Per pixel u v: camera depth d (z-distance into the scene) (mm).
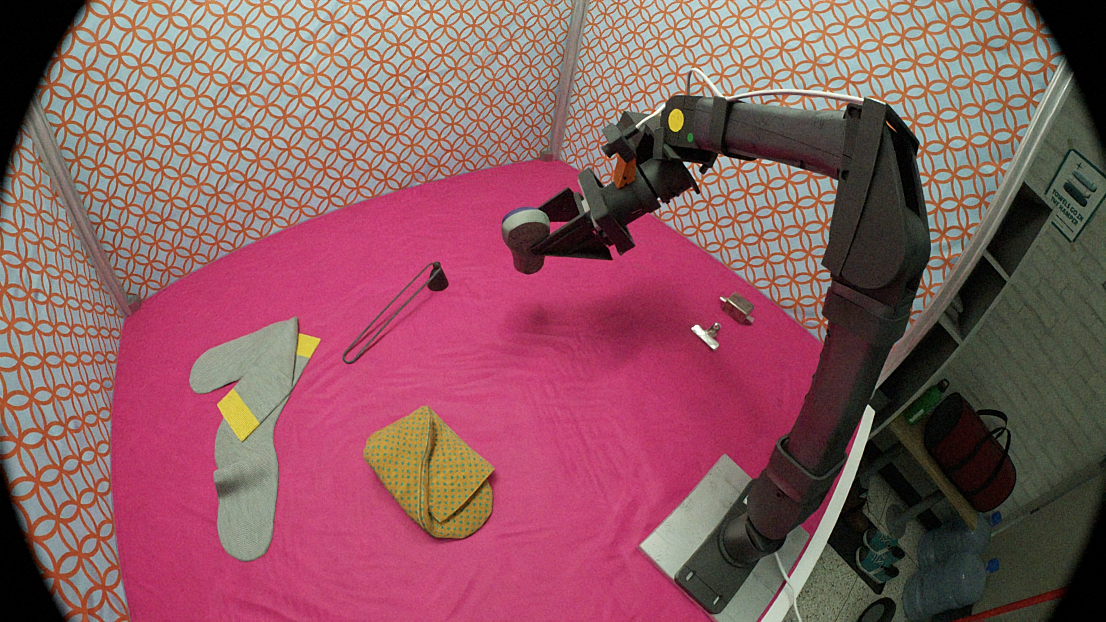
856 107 159
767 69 542
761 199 691
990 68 189
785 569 356
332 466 386
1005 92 186
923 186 404
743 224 749
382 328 526
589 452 465
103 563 138
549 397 514
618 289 698
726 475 450
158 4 176
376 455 355
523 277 679
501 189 905
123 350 375
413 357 521
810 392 267
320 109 575
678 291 726
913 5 241
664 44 676
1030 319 576
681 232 887
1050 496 459
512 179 954
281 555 292
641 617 324
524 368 541
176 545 234
